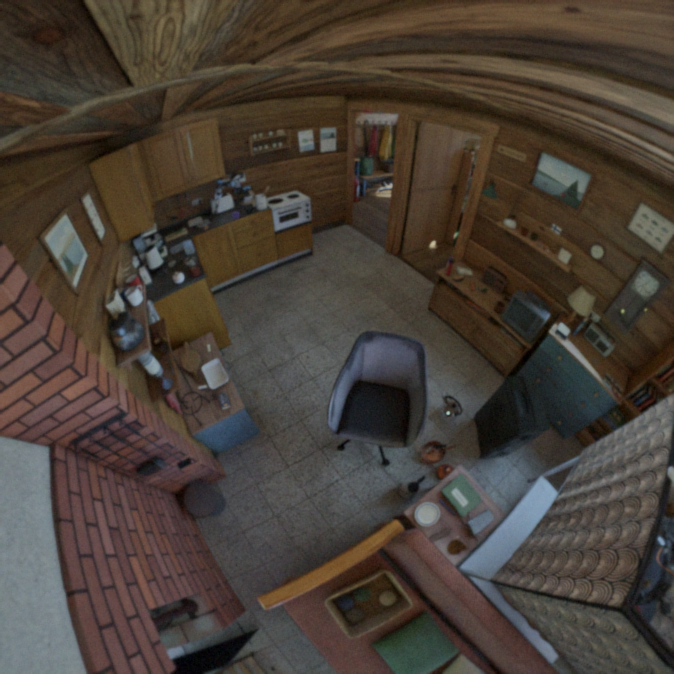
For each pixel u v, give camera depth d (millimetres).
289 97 2333
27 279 418
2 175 288
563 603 405
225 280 3103
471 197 2267
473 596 734
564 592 425
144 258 2081
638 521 408
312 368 2545
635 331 1356
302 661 896
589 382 1572
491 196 1840
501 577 783
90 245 957
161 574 774
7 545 253
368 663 714
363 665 705
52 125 210
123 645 314
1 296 315
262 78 634
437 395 2375
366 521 1670
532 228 1898
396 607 916
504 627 597
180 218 2693
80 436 726
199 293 2076
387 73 540
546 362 1924
